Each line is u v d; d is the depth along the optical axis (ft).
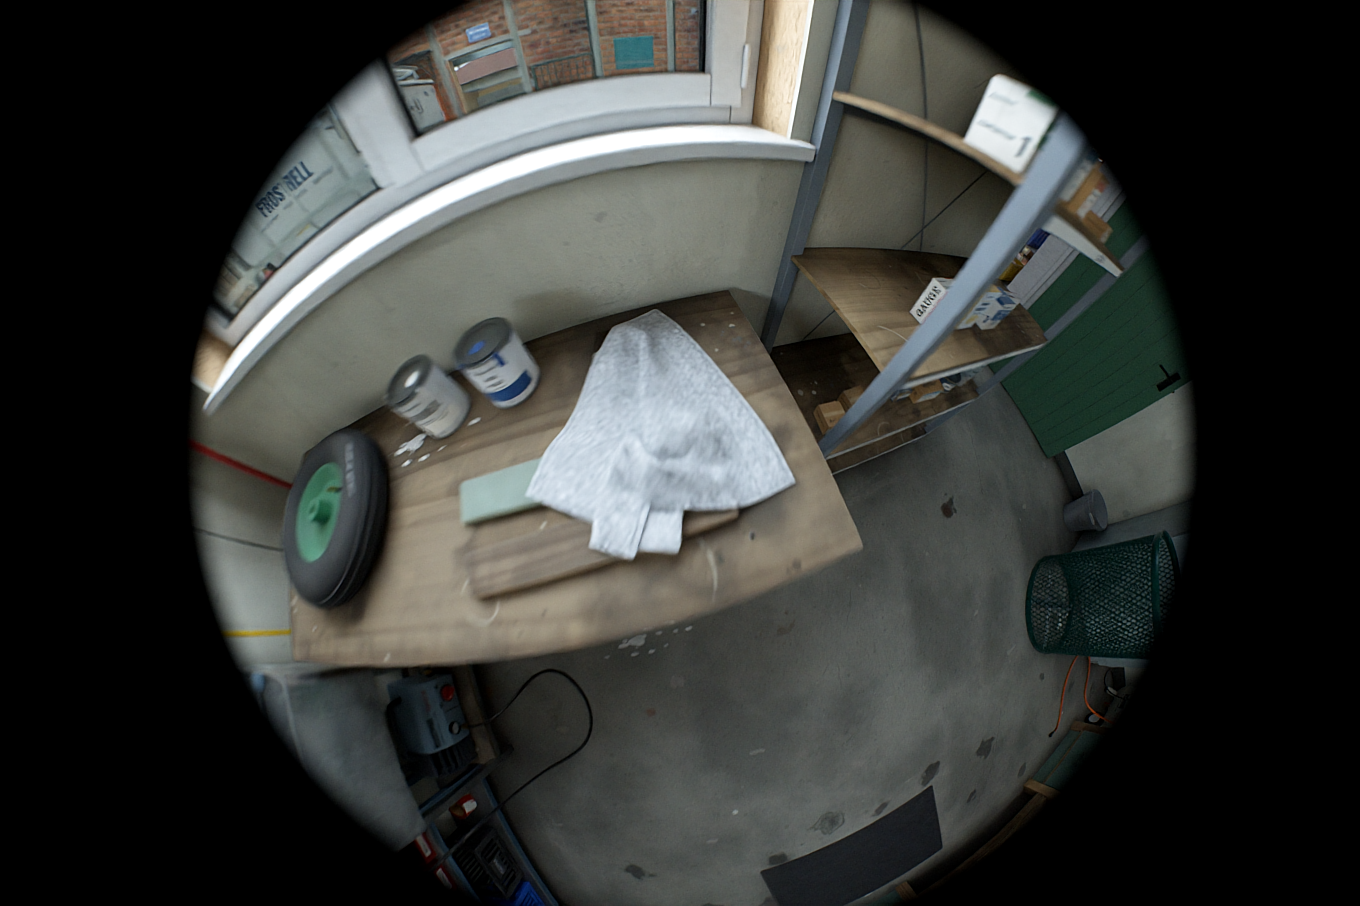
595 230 1.360
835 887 1.314
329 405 1.377
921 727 2.495
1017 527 3.608
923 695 2.706
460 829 1.390
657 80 0.873
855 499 3.897
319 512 1.005
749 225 1.599
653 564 1.263
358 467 1.124
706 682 2.987
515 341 1.353
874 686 2.852
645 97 0.953
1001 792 1.563
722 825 2.082
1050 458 4.163
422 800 1.386
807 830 1.958
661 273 1.787
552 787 2.241
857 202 1.521
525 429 1.520
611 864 1.692
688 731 2.716
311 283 0.726
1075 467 3.642
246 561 0.927
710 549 1.292
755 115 1.176
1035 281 3.250
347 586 0.931
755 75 0.932
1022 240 0.497
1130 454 2.258
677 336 1.758
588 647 3.126
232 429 0.794
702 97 1.009
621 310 1.970
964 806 1.651
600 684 2.940
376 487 1.178
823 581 3.468
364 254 0.749
